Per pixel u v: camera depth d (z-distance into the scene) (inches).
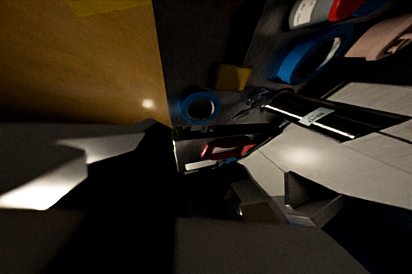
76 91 28.04
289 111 10.21
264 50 7.01
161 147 68.68
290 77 8.34
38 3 16.28
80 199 77.99
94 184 87.99
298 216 10.80
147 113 40.89
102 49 22.46
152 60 26.46
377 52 6.63
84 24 19.08
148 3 18.71
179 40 5.44
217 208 61.64
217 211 62.54
